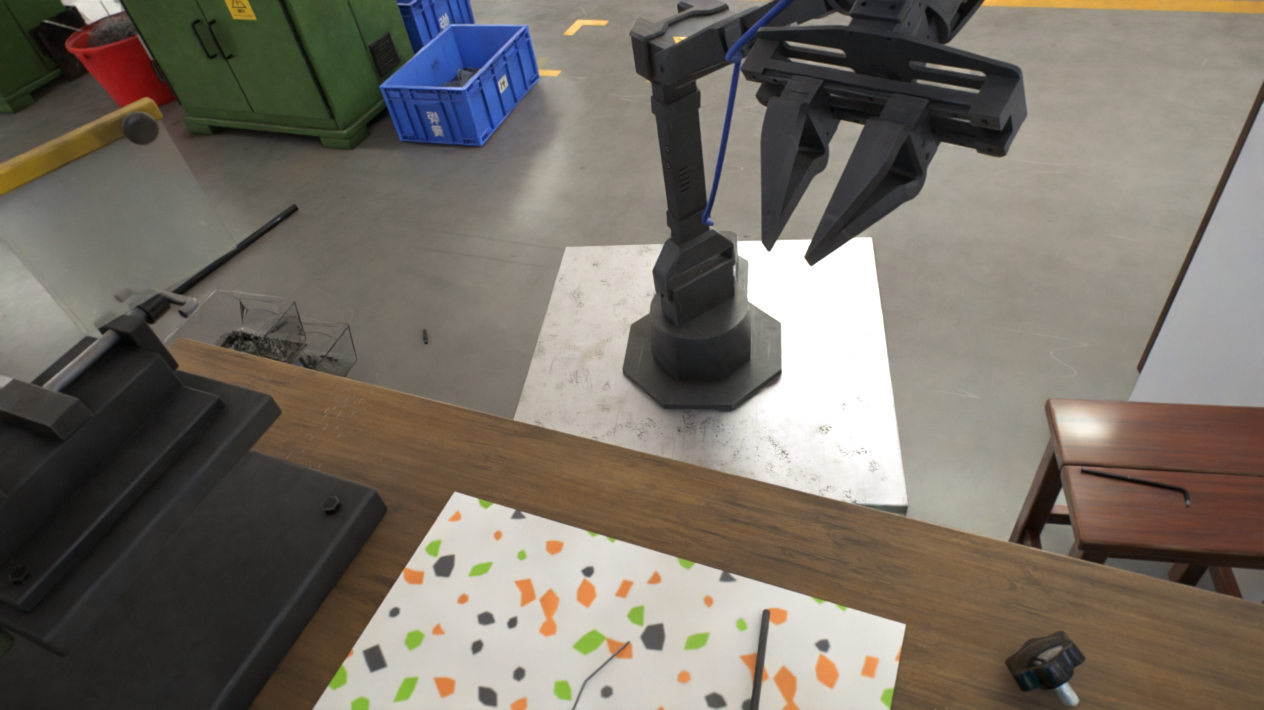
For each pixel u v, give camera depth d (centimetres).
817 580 59.1
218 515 67.0
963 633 54.8
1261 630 52.1
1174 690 50.2
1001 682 52.1
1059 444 111.5
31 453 49.4
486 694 56.2
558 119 295.1
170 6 284.8
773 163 41.8
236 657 57.3
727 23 62.5
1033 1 311.4
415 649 59.4
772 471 88.8
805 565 60.1
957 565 58.4
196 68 303.0
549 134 287.9
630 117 288.6
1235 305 130.0
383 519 68.7
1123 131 240.2
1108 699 50.4
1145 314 186.1
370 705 56.8
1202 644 52.0
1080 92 259.2
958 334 189.8
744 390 96.8
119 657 58.5
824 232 39.8
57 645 45.5
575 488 68.2
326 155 300.4
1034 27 295.8
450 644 59.3
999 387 176.7
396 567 65.0
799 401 95.5
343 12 285.6
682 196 85.5
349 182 283.2
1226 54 263.8
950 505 157.3
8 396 51.3
